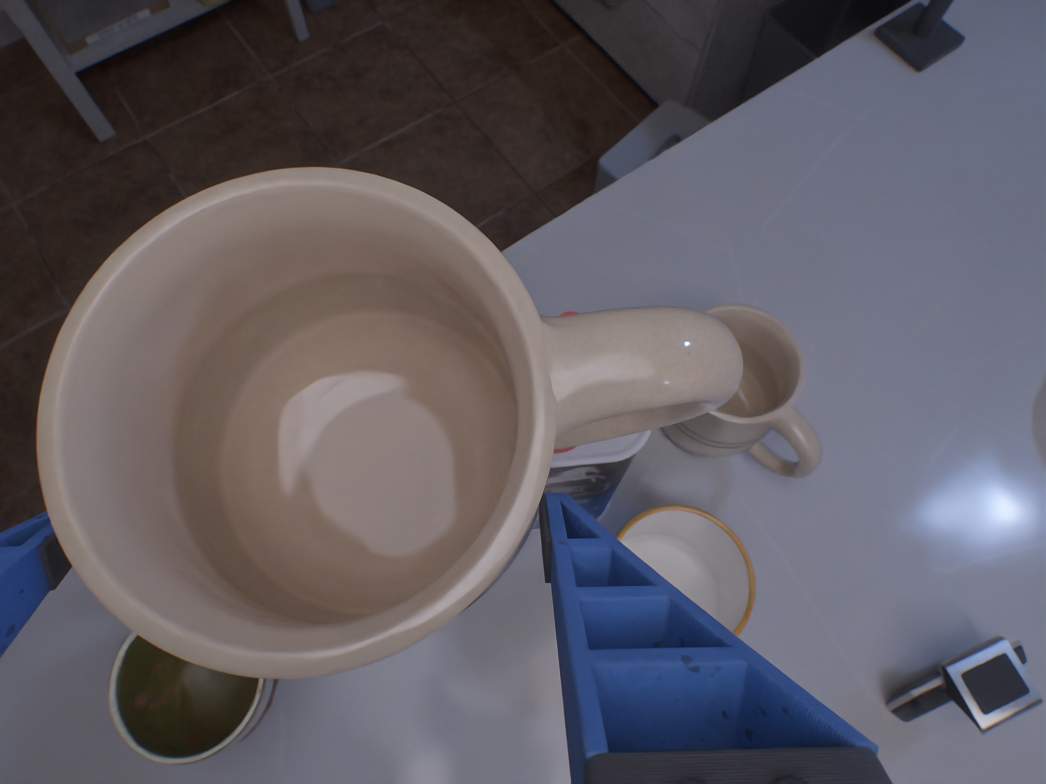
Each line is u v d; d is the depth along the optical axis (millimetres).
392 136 1797
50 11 1654
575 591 106
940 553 528
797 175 654
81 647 496
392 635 113
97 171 1746
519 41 1920
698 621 99
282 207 133
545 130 1809
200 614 119
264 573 184
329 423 209
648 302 603
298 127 1802
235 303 162
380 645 113
